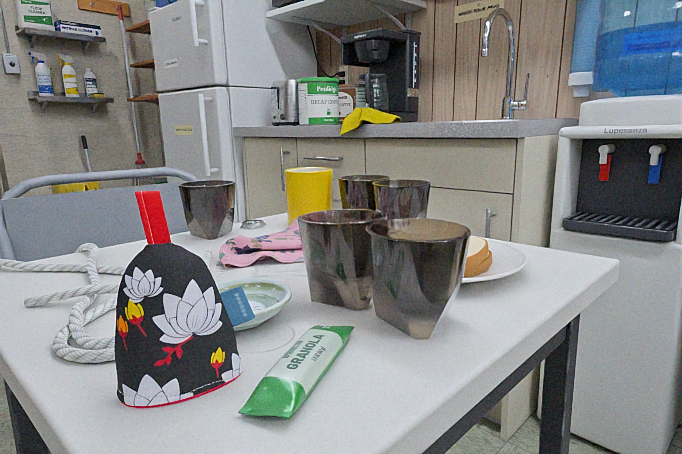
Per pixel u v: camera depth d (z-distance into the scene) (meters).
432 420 0.285
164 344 0.284
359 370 0.327
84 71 3.329
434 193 1.364
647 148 1.196
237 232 0.760
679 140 1.149
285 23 2.121
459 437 0.398
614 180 1.259
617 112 1.143
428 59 1.934
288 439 0.257
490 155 1.223
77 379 0.325
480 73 1.787
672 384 1.178
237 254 0.615
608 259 0.574
